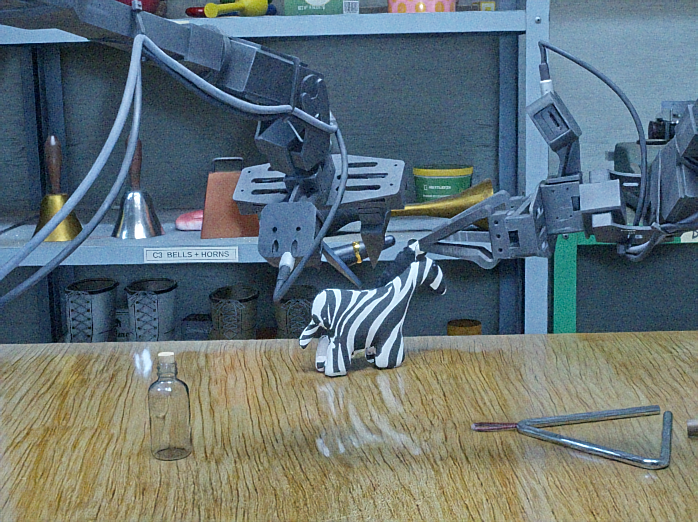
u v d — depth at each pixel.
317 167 0.923
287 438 1.109
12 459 1.065
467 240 1.048
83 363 1.405
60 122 2.176
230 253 1.750
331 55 2.153
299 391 1.266
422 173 2.018
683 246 2.190
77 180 2.218
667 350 1.402
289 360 1.398
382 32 1.683
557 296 1.741
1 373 1.367
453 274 2.219
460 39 2.137
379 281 1.344
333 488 0.977
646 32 2.120
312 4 1.760
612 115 2.150
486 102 2.156
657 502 0.927
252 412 1.194
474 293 2.225
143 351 1.458
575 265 1.731
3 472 1.031
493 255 0.959
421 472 1.010
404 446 1.079
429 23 1.677
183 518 0.919
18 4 0.638
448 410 1.186
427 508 0.928
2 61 2.182
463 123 2.166
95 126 2.197
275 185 0.973
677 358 1.364
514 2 2.099
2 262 1.772
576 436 1.095
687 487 0.958
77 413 1.203
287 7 1.802
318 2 1.750
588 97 2.146
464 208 1.780
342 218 1.785
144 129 2.194
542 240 0.952
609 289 2.211
